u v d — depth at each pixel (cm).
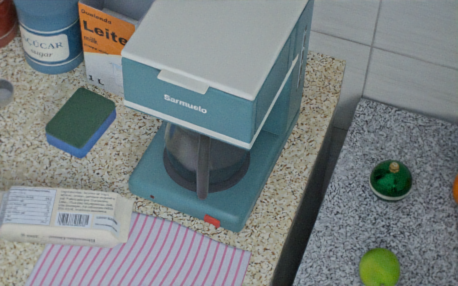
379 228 143.6
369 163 150.3
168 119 129.5
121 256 139.5
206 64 122.7
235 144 128.0
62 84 157.5
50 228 136.9
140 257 139.5
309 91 158.2
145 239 141.3
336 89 157.3
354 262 140.2
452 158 151.3
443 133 154.1
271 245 141.4
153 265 138.8
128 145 150.9
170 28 126.0
